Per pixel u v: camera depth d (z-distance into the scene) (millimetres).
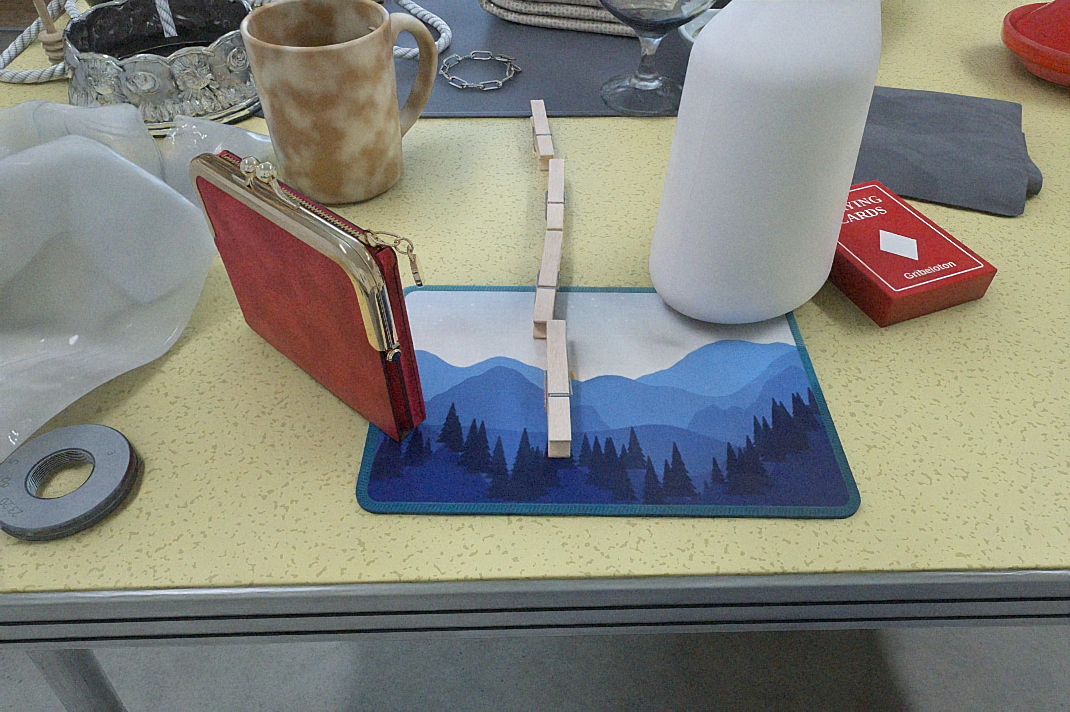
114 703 511
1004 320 387
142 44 599
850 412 341
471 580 282
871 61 305
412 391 316
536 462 317
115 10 565
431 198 464
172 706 979
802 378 353
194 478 313
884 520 301
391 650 1033
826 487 309
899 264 388
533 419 334
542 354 364
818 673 1014
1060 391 351
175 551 289
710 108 314
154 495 307
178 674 1008
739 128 310
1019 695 996
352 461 320
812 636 1051
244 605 282
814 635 1052
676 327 378
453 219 448
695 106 322
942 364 364
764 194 322
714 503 303
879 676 1012
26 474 304
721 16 318
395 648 1035
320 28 454
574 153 504
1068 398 348
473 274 411
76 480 312
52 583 279
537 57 608
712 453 321
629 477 312
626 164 494
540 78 581
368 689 995
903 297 370
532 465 316
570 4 635
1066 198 468
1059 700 992
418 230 440
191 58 499
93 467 307
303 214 276
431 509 300
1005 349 371
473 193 469
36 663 450
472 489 307
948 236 406
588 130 527
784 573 285
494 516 301
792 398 344
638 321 381
